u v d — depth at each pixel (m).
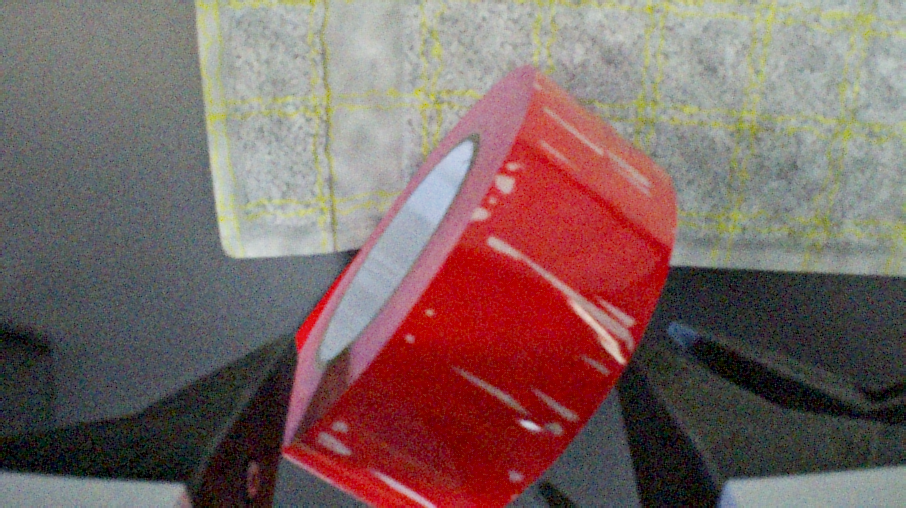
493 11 0.186
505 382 0.113
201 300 0.229
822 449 0.086
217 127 0.201
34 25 0.194
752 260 0.213
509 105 0.140
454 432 0.115
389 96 0.196
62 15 0.193
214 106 0.199
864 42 0.185
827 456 0.085
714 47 0.188
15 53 0.197
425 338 0.110
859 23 0.183
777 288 0.221
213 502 0.089
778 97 0.192
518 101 0.135
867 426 0.091
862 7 0.181
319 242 0.215
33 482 0.079
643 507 0.115
